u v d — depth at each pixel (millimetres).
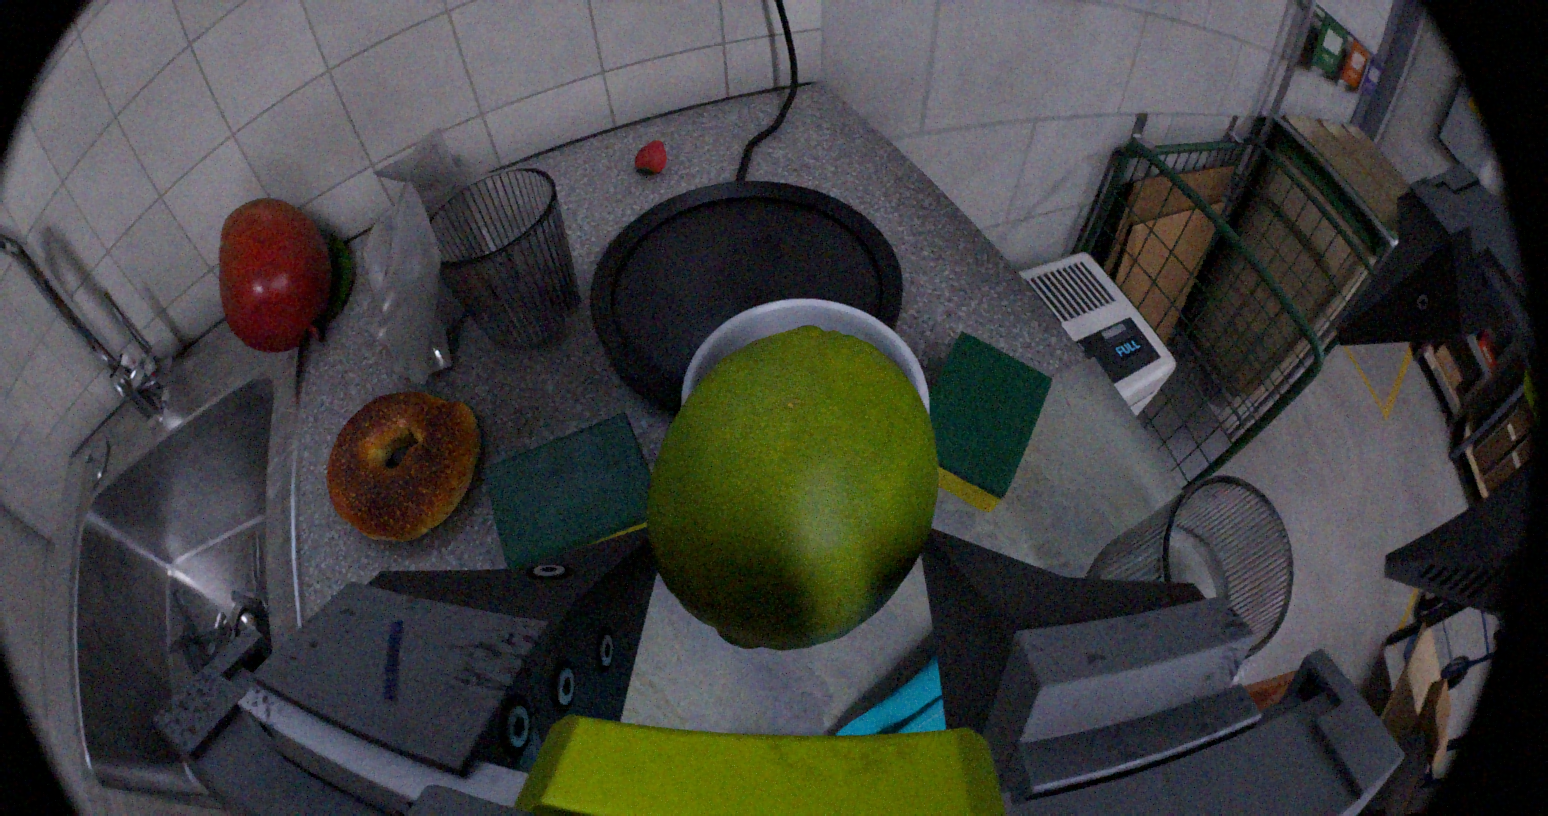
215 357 363
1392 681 669
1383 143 1218
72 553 241
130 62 139
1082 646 57
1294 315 495
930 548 116
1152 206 837
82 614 218
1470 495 860
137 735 224
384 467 279
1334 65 562
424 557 268
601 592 88
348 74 301
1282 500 1116
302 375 337
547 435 304
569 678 71
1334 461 1147
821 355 103
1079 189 804
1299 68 649
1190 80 636
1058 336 324
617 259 347
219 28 189
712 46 430
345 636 58
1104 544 252
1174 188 818
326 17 249
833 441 93
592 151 448
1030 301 340
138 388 292
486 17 325
